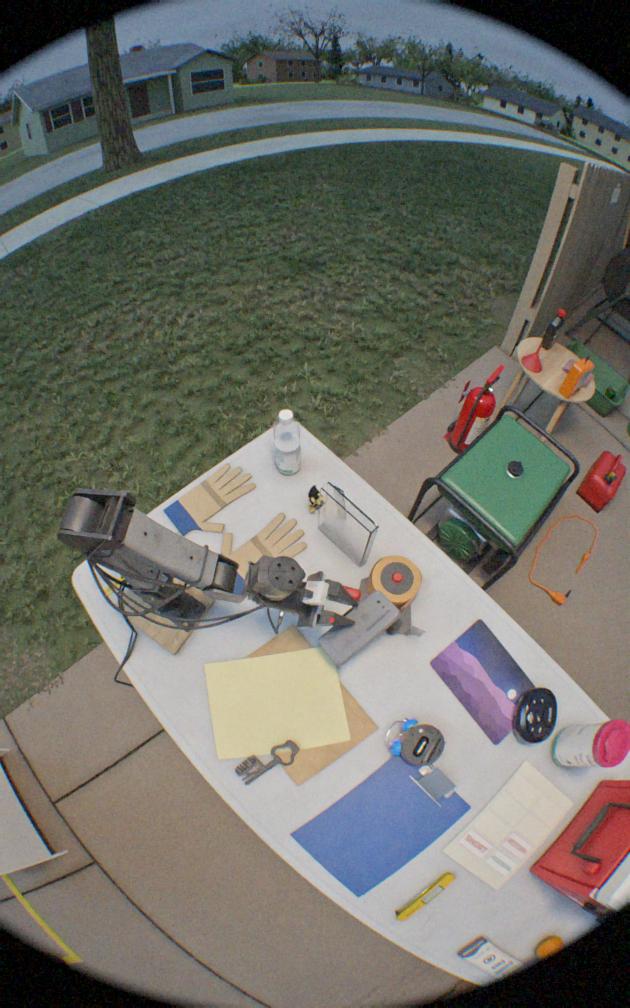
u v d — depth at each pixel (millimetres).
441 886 553
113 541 535
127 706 1440
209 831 1189
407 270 2915
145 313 2665
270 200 3849
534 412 2193
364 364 2324
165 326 2567
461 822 649
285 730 774
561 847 533
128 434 2092
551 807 631
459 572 949
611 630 1526
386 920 526
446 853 609
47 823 1124
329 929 941
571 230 1554
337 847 637
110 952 771
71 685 1468
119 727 1393
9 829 881
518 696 785
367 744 759
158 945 846
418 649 861
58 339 2581
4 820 898
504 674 815
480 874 566
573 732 660
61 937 761
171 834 1171
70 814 1167
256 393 2225
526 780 679
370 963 816
